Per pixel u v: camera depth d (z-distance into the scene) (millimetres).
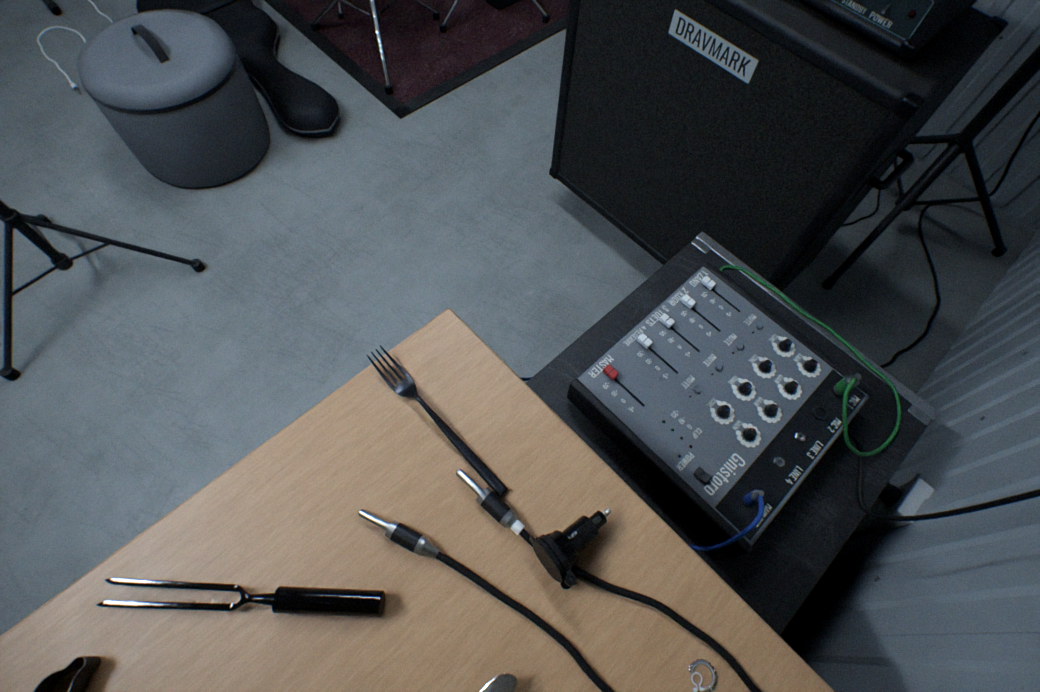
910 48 913
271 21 2092
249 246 1693
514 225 1793
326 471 502
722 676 444
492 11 2324
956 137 1565
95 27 2136
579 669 440
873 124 964
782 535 830
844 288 1750
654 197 1483
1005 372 1134
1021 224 1927
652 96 1284
